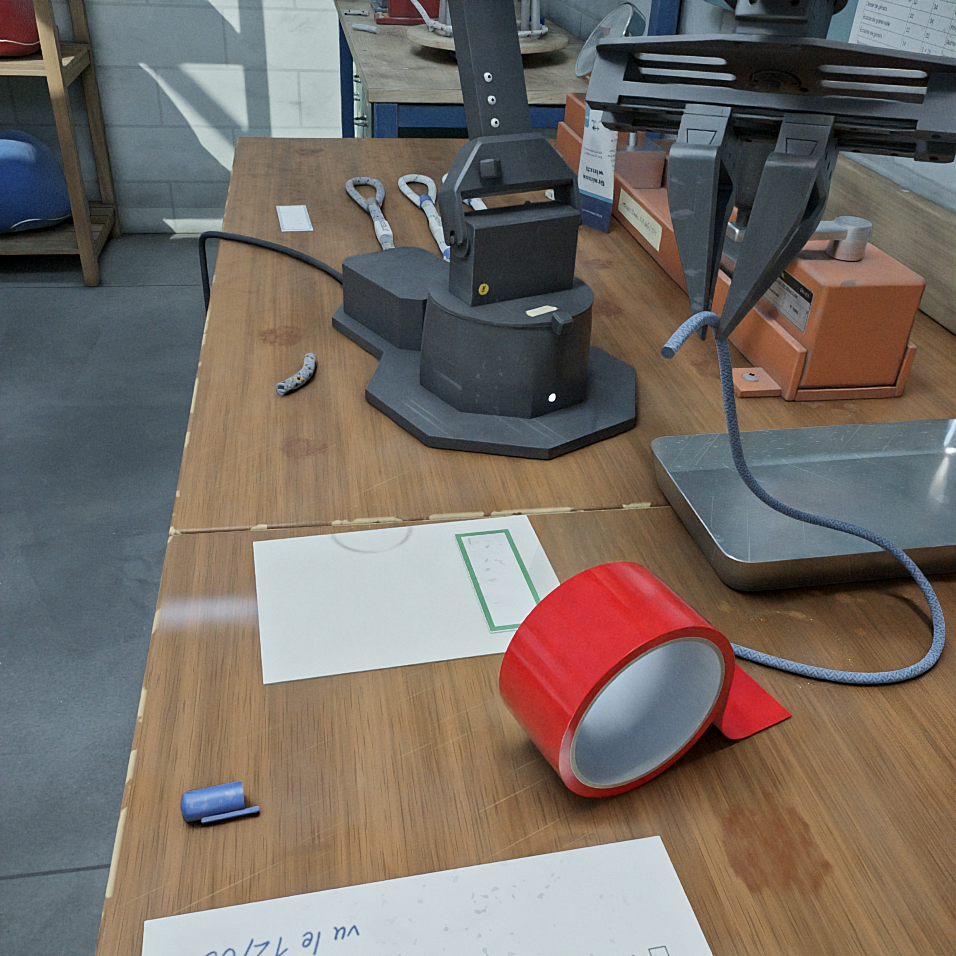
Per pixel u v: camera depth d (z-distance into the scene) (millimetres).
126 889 379
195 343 2902
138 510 2152
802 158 375
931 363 833
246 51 3435
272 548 568
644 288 958
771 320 783
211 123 3544
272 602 527
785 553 574
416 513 607
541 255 690
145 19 3332
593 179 1084
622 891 386
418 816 413
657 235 1015
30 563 1976
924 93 385
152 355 2820
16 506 2145
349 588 540
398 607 528
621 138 1255
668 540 593
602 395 734
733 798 428
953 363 835
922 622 537
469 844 402
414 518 604
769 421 731
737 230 720
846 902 387
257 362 779
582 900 382
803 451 667
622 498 631
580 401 722
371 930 367
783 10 367
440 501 619
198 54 3415
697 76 422
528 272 692
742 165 698
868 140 398
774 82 403
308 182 1223
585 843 405
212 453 657
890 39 939
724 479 642
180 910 372
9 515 2115
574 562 570
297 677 479
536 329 666
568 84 1599
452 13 657
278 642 500
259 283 925
